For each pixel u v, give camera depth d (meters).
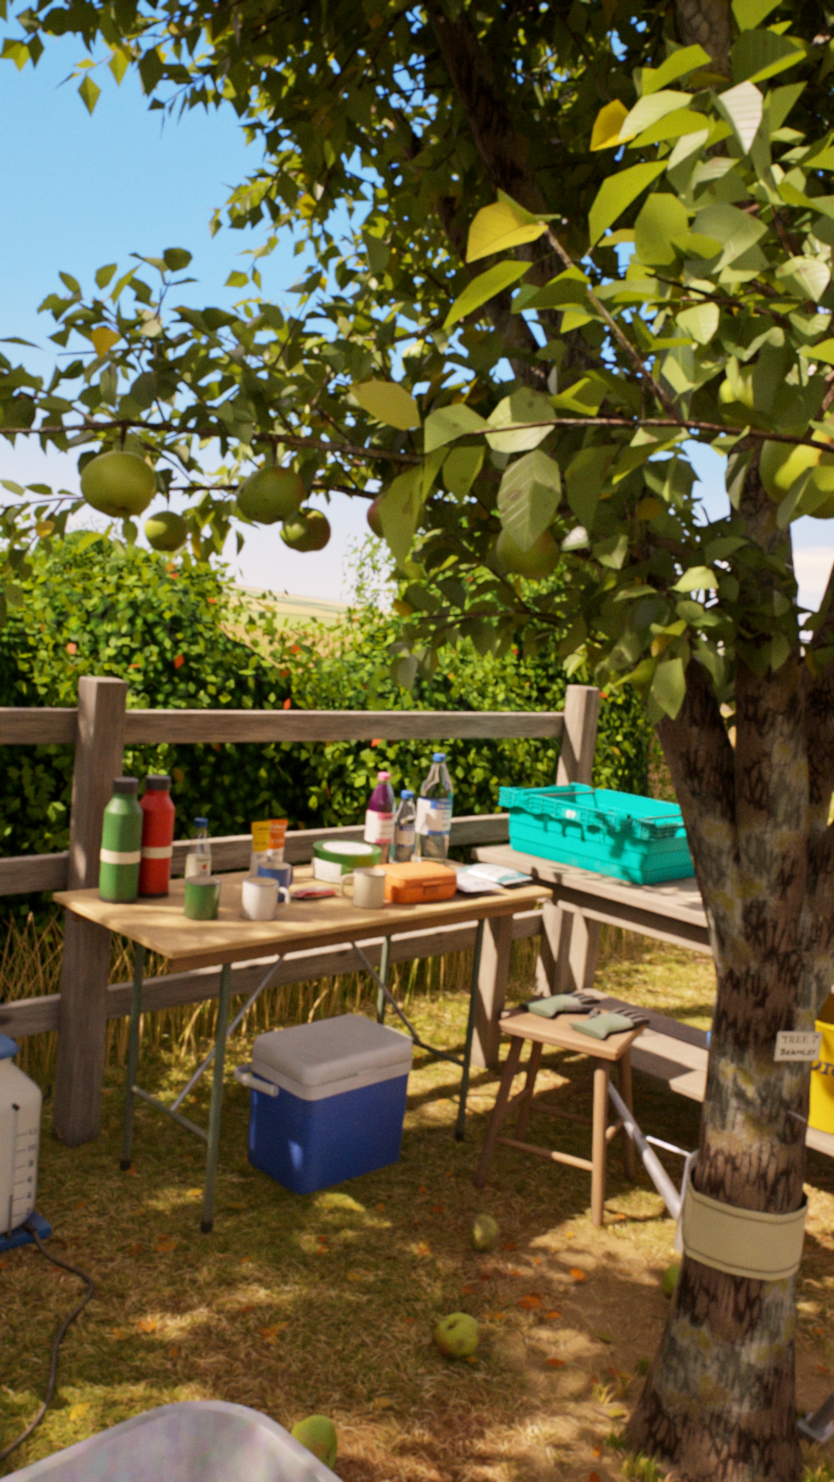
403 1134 3.345
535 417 0.787
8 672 4.052
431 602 1.844
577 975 4.196
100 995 3.079
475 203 2.330
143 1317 2.416
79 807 3.008
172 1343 2.327
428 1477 2.027
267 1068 3.017
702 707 2.004
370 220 2.604
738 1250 2.060
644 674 1.533
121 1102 3.367
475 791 4.990
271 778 4.510
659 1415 2.125
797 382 0.879
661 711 1.502
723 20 1.407
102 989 3.081
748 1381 2.070
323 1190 3.004
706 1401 2.092
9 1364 2.220
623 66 2.524
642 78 1.181
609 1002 4.062
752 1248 2.054
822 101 2.530
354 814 4.491
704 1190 2.101
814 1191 3.235
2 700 3.889
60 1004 3.095
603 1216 2.940
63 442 1.658
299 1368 2.292
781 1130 2.039
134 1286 2.519
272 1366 2.301
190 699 4.191
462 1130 3.333
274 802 4.446
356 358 1.522
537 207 1.935
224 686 4.353
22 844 3.943
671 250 0.847
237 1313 2.439
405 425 0.744
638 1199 3.086
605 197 0.728
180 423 1.496
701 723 2.002
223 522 2.361
